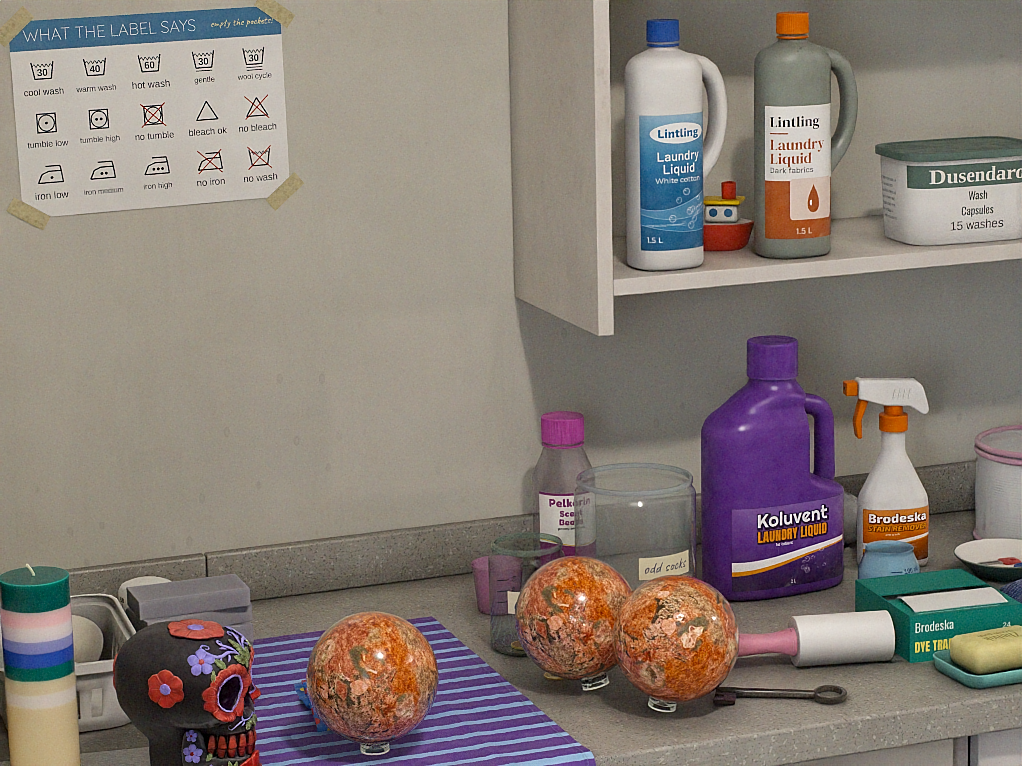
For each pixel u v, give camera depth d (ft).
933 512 10.921
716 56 10.252
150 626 8.098
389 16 9.764
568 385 10.308
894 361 10.793
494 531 10.248
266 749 8.381
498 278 10.118
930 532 10.671
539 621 8.696
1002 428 10.664
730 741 8.405
